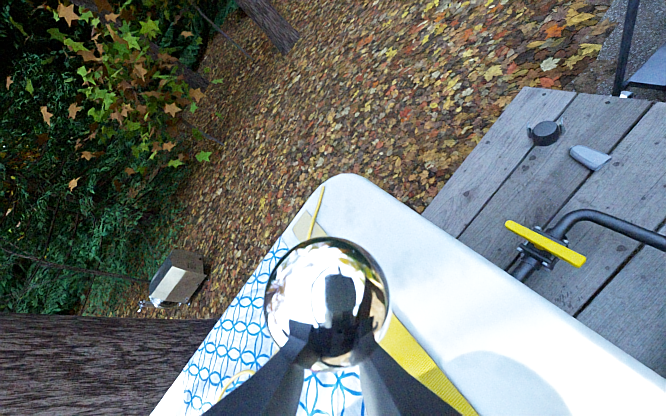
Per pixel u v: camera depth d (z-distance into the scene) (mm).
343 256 86
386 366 81
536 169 679
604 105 637
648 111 579
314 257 86
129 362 1306
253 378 74
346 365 79
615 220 482
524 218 654
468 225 749
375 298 82
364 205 310
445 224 782
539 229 538
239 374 327
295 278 84
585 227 571
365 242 287
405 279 240
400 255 253
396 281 245
